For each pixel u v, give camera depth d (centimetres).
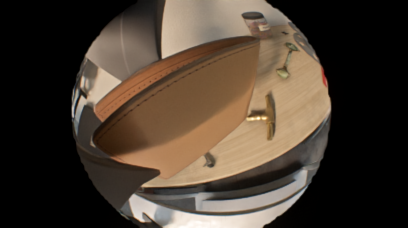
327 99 9.1
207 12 26.5
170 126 5.6
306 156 56.6
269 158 15.1
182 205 97.0
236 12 26.2
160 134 5.4
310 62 14.4
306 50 15.2
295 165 61.1
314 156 48.4
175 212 24.7
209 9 25.4
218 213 21.8
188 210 26.6
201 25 30.8
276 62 21.2
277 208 12.0
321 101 11.1
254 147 17.4
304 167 45.3
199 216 21.1
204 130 8.0
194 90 5.1
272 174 71.2
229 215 18.2
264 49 24.8
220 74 5.5
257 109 20.0
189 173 21.5
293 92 16.6
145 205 31.1
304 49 15.8
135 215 29.9
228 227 15.2
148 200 32.9
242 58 5.8
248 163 16.7
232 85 6.8
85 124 36.0
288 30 21.5
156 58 5.0
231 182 87.7
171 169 8.8
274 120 17.2
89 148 33.4
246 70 6.7
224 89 6.5
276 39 23.6
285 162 69.0
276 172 69.9
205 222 19.1
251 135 18.6
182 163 9.3
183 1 21.2
